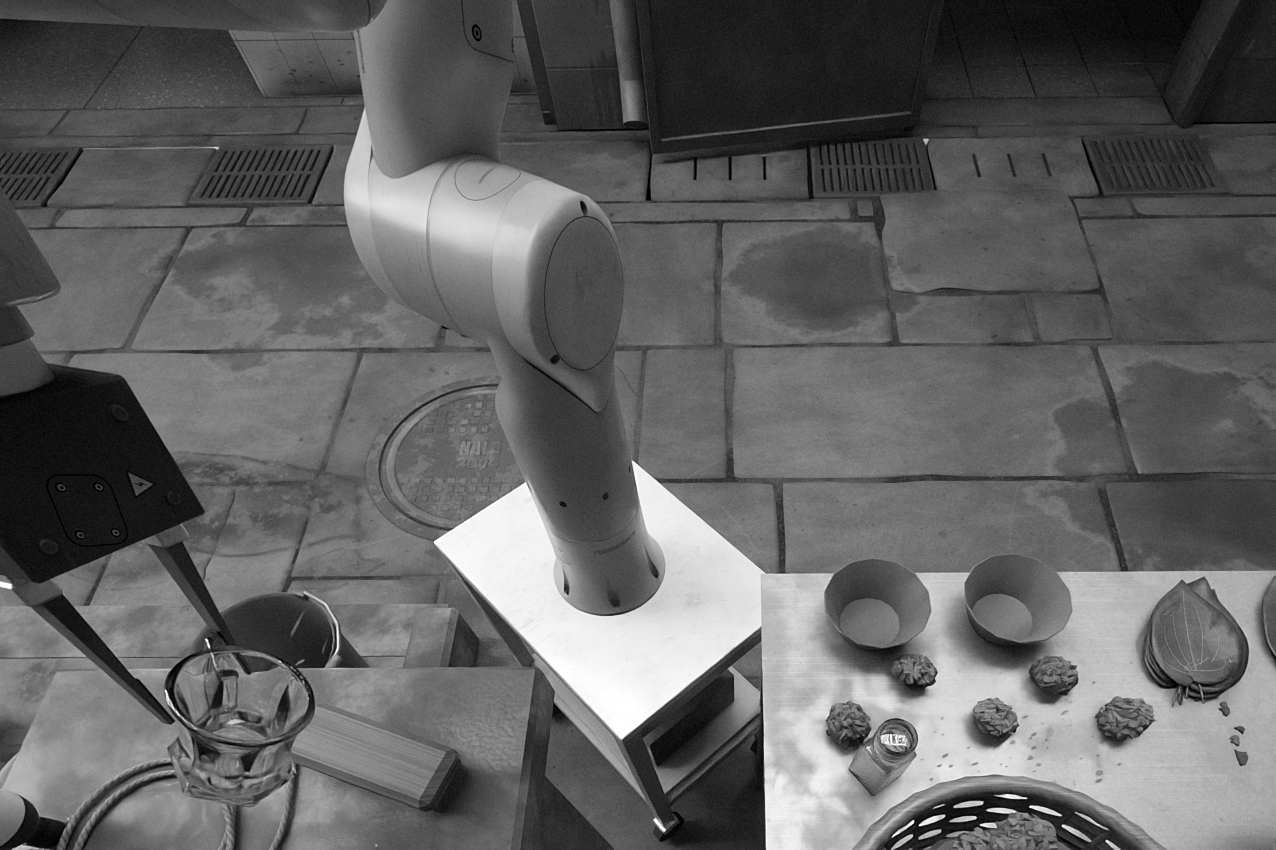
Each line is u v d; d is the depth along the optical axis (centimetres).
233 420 168.4
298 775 51.2
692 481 159.5
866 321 181.3
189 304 186.8
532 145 217.5
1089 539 150.8
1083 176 207.8
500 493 158.2
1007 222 198.5
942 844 47.2
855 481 159.0
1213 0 201.8
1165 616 63.0
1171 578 66.2
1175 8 251.3
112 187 210.1
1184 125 217.2
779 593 65.9
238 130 222.7
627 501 66.2
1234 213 200.0
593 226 42.9
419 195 42.2
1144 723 56.5
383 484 160.0
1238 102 214.3
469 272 42.9
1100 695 61.0
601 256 44.8
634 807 126.4
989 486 157.4
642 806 126.4
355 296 187.6
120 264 194.4
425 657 124.7
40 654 139.7
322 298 187.4
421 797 45.8
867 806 56.9
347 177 43.8
